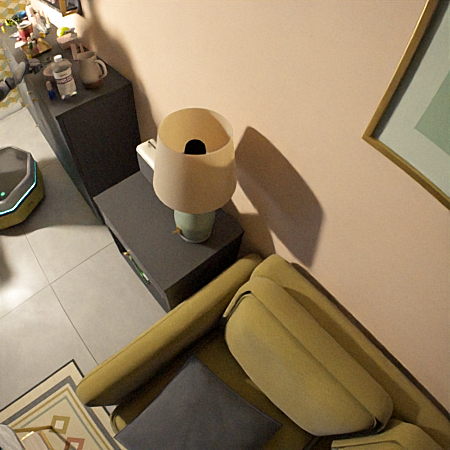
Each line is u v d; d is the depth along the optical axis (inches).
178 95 36.07
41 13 63.61
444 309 21.29
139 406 34.93
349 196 24.14
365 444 26.29
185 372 33.36
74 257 63.00
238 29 22.64
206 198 28.58
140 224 40.80
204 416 29.36
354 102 18.86
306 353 27.54
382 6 13.24
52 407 45.49
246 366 34.39
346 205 24.97
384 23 13.85
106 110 44.50
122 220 40.92
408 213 20.15
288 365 27.90
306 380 26.99
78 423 44.70
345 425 24.97
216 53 26.47
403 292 24.51
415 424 24.68
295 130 24.82
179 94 35.76
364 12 14.32
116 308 57.85
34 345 51.54
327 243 29.83
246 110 28.19
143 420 29.46
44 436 38.71
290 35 19.41
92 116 43.38
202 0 23.32
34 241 64.11
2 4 60.92
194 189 27.41
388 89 15.51
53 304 56.70
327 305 31.95
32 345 51.47
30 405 44.89
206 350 39.99
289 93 22.92
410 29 12.89
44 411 44.79
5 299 55.72
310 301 32.08
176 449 27.00
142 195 43.53
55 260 62.12
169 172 26.70
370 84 17.10
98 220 68.75
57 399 46.49
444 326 22.05
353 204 24.25
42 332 53.22
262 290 30.07
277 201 32.74
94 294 58.94
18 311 54.78
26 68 40.20
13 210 60.64
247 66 24.59
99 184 55.06
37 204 69.80
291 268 34.21
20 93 81.24
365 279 27.95
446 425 24.20
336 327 30.58
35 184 65.07
